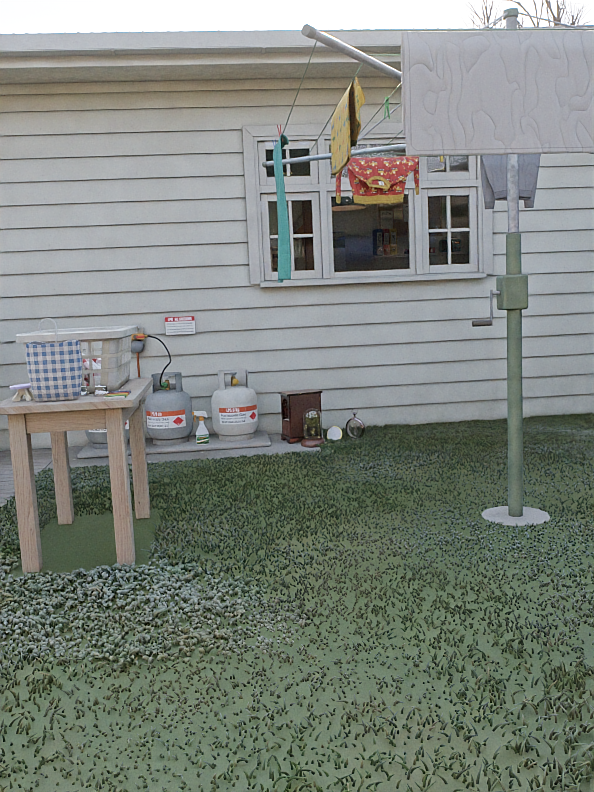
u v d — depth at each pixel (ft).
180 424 15.660
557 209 17.157
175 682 6.010
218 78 15.844
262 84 16.041
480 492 11.276
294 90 16.200
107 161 15.983
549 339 17.517
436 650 6.348
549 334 17.465
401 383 17.240
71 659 6.403
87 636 6.847
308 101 16.237
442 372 17.329
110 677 6.138
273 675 6.053
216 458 14.519
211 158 16.202
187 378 16.747
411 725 5.255
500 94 6.397
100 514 11.032
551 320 17.460
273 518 10.431
